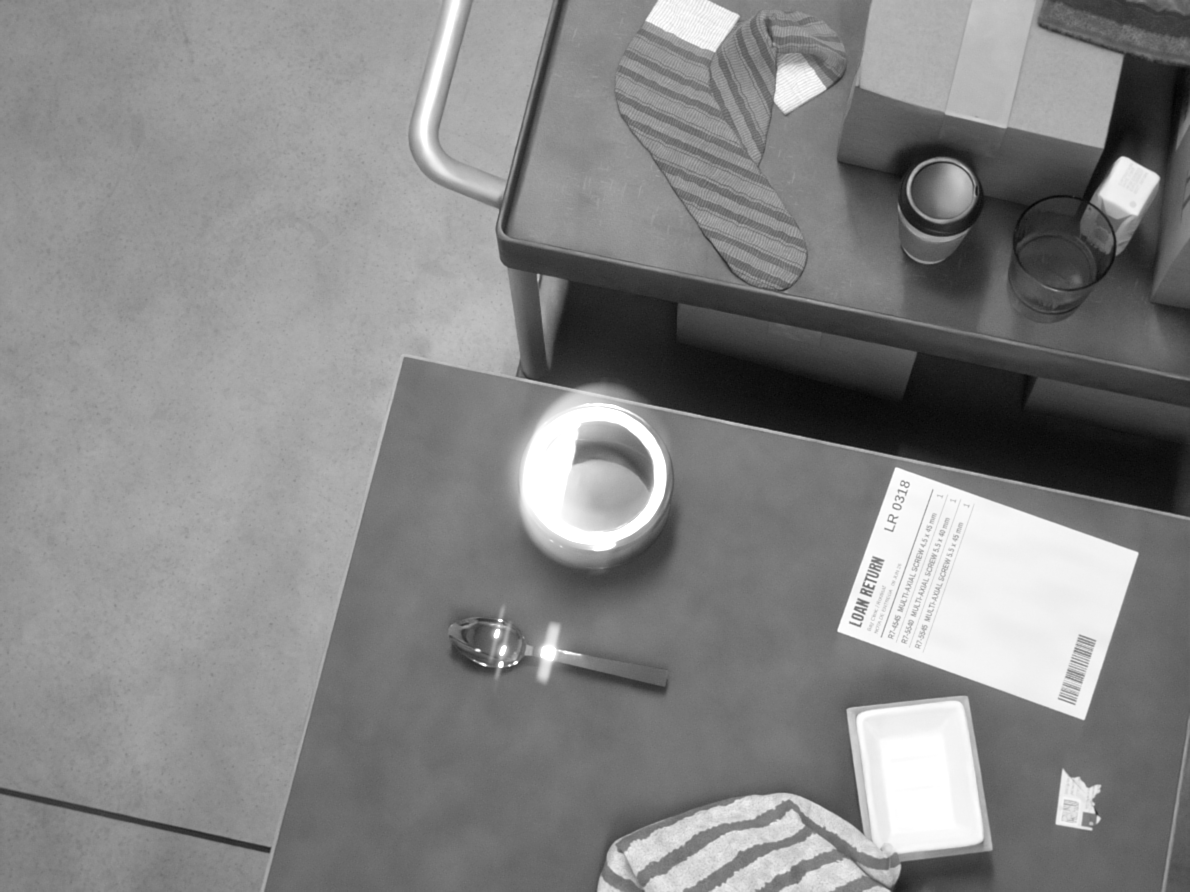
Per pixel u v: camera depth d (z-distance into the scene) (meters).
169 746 2.830
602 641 2.049
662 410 2.108
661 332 2.382
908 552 2.070
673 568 2.067
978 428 2.354
